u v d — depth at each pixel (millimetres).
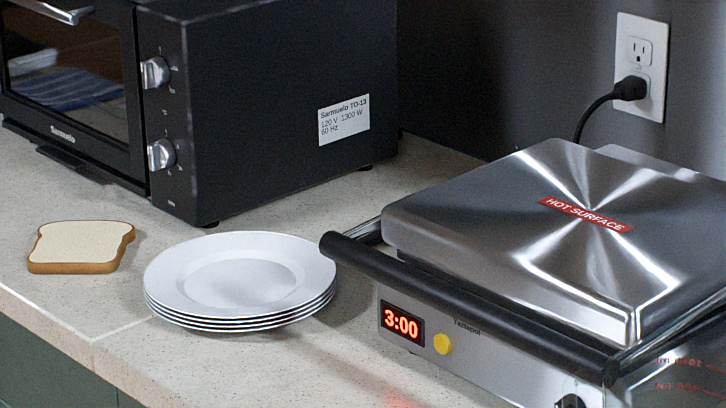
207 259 1674
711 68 1669
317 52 1801
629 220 1427
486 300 1331
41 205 1871
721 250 1366
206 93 1707
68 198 1888
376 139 1908
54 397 1718
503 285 1373
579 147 1587
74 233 1763
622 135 1791
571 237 1398
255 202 1803
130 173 1825
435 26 1973
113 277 1691
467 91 1963
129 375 1522
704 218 1426
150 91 1744
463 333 1426
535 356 1285
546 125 1877
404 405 1439
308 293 1584
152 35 1708
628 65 1747
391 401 1446
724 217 1427
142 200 1879
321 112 1832
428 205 1469
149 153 1735
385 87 1893
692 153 1722
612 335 1290
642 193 1480
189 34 1668
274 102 1778
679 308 1304
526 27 1855
